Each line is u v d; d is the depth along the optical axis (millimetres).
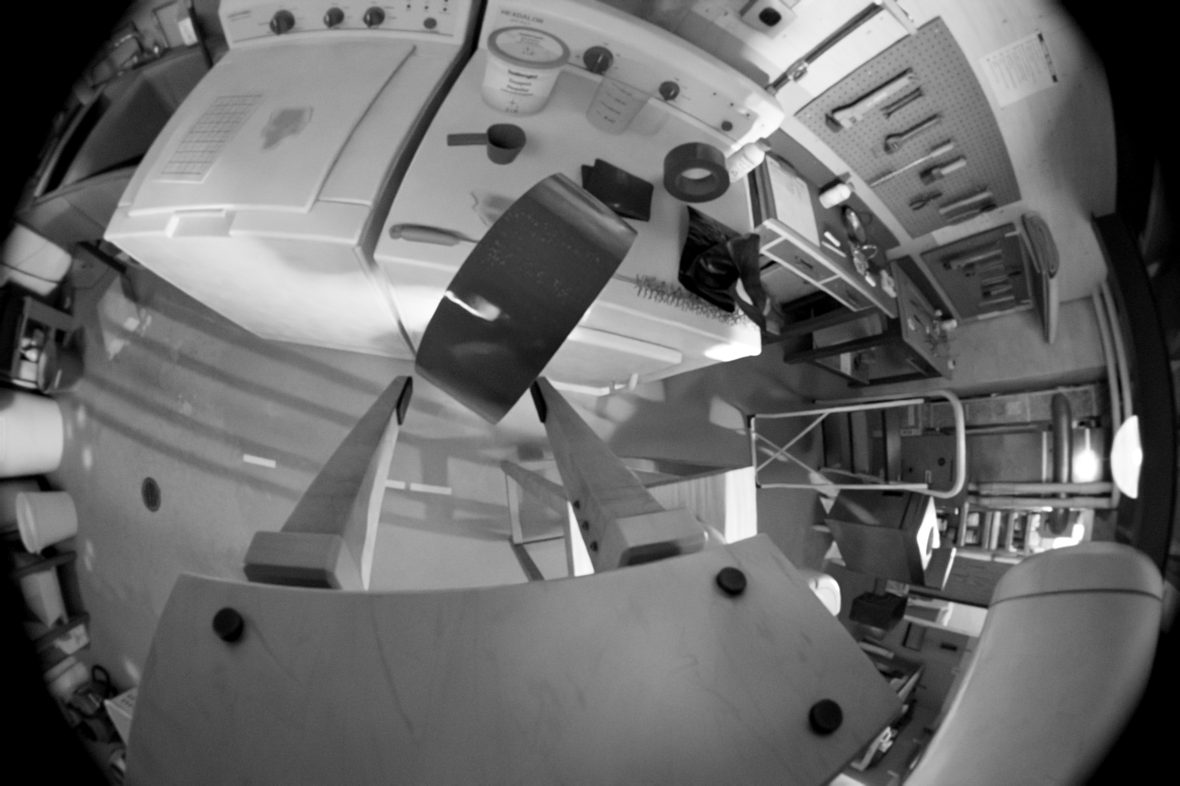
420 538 1198
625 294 567
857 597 2331
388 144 421
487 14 399
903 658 1997
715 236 639
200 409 845
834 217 1029
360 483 78
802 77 562
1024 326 1138
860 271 1020
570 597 54
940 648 1698
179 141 213
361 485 77
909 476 1993
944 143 565
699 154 513
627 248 137
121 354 609
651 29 462
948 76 344
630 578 60
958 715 51
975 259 942
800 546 2020
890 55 396
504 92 447
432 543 1214
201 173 256
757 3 401
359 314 721
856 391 2435
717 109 625
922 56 340
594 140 573
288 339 974
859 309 1292
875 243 1187
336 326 819
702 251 627
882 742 1245
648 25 461
